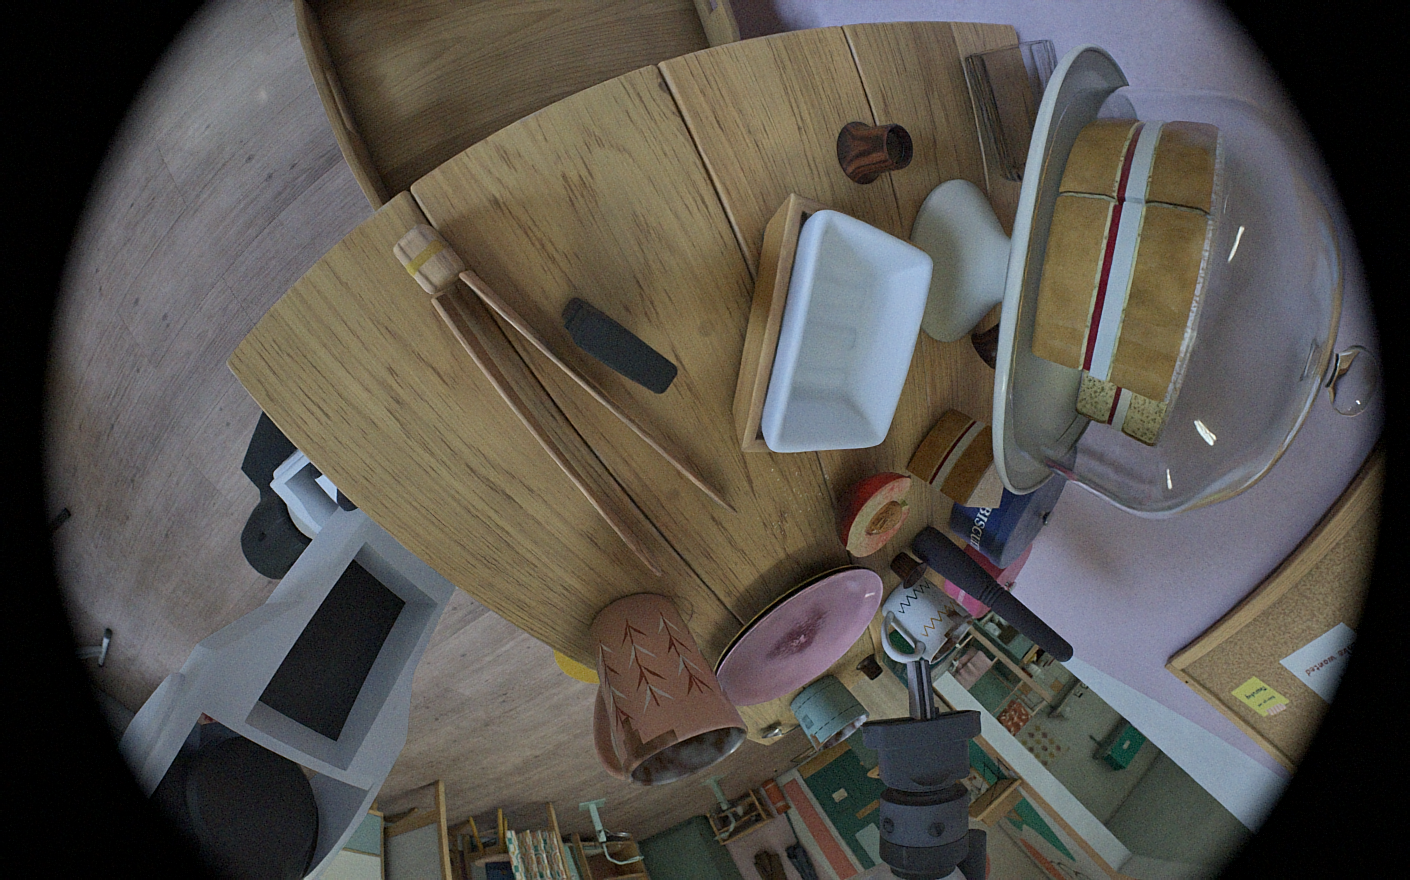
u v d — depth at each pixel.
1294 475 0.138
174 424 0.434
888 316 0.198
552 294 0.156
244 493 0.587
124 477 0.357
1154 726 0.394
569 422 0.188
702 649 0.317
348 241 0.107
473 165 0.119
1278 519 0.161
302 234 0.487
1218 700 0.239
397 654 0.230
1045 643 0.261
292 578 0.198
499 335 0.154
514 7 0.235
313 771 0.961
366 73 0.205
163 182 0.245
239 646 0.116
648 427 0.204
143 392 0.360
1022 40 0.192
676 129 0.145
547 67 0.284
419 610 0.265
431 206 0.118
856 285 0.194
